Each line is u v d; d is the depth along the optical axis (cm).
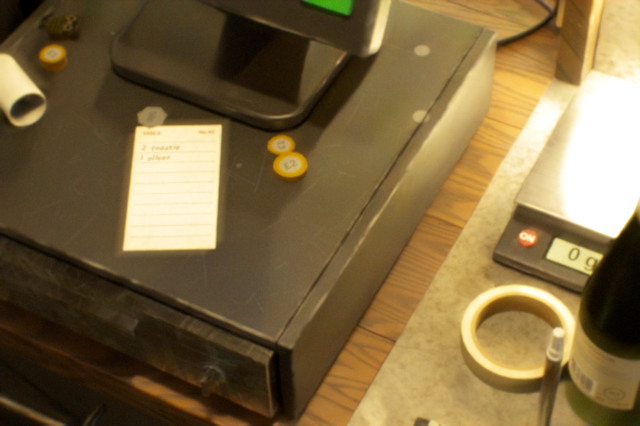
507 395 116.0
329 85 124.9
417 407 115.4
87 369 119.4
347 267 111.9
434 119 121.8
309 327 108.3
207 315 108.8
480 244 126.7
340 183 117.1
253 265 111.5
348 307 116.1
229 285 110.3
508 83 140.3
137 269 111.5
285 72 123.2
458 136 129.4
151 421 127.9
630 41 136.4
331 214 114.9
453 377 117.3
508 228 125.3
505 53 143.2
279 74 123.1
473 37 128.7
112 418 131.7
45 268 113.6
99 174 118.4
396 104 123.1
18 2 135.3
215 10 128.8
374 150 119.5
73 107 123.7
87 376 120.4
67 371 121.7
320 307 109.1
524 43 144.1
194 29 127.2
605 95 138.9
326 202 115.8
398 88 124.5
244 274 111.0
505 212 129.1
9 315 122.5
